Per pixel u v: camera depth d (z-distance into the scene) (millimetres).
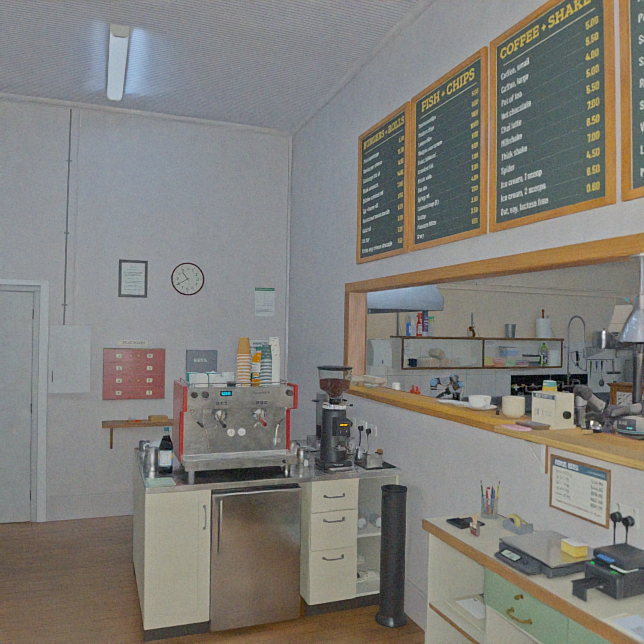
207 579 3338
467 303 6946
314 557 3577
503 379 7125
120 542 4813
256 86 4981
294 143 6073
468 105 3165
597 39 2321
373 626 3514
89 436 5425
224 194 5897
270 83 4903
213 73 4723
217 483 3337
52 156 5315
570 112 2461
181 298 5739
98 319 5460
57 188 5331
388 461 3973
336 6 3696
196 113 5624
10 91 5090
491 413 3044
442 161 3402
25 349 5232
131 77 4818
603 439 2314
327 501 3609
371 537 4125
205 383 3505
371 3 3650
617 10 2236
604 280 7745
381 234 4127
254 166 6010
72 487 5368
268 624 3515
